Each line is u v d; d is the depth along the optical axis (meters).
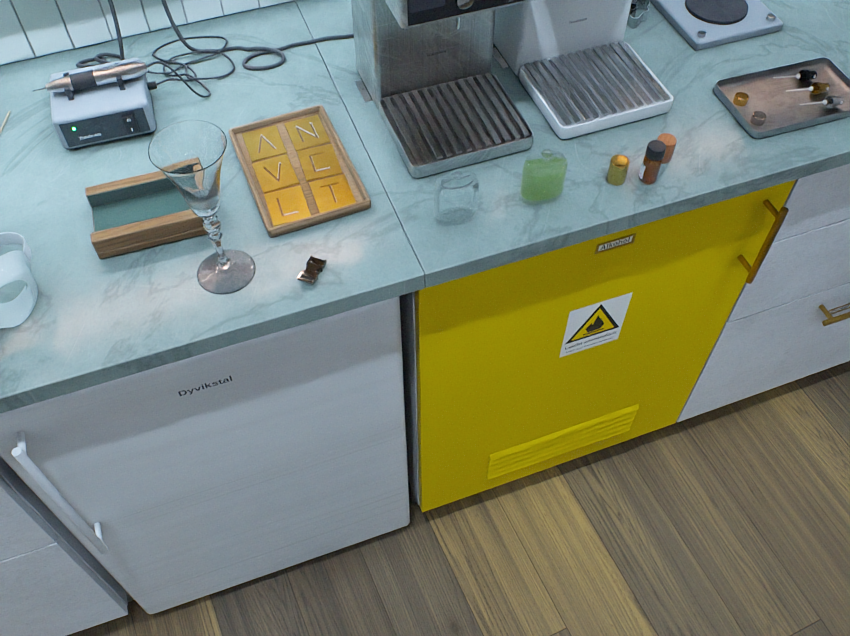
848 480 1.848
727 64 1.265
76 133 1.132
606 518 1.800
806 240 1.376
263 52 1.279
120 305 0.998
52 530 1.280
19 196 1.107
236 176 1.127
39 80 1.252
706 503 1.819
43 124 1.192
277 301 1.001
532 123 1.186
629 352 1.466
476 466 1.617
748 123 1.162
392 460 1.477
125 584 1.487
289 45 1.288
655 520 1.796
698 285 1.363
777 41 1.299
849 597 1.694
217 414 1.166
